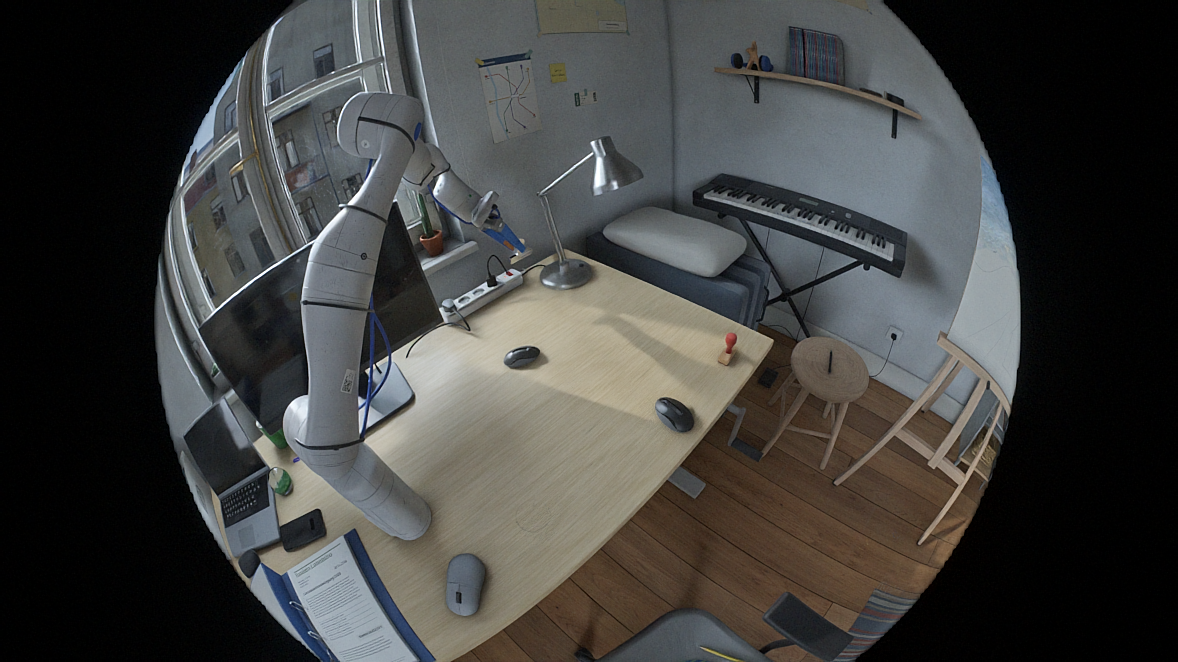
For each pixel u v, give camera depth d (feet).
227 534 1.249
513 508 1.886
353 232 1.138
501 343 3.045
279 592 1.033
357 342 1.250
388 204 1.273
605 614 3.041
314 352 1.092
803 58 3.078
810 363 3.653
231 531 1.317
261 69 1.492
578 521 1.799
